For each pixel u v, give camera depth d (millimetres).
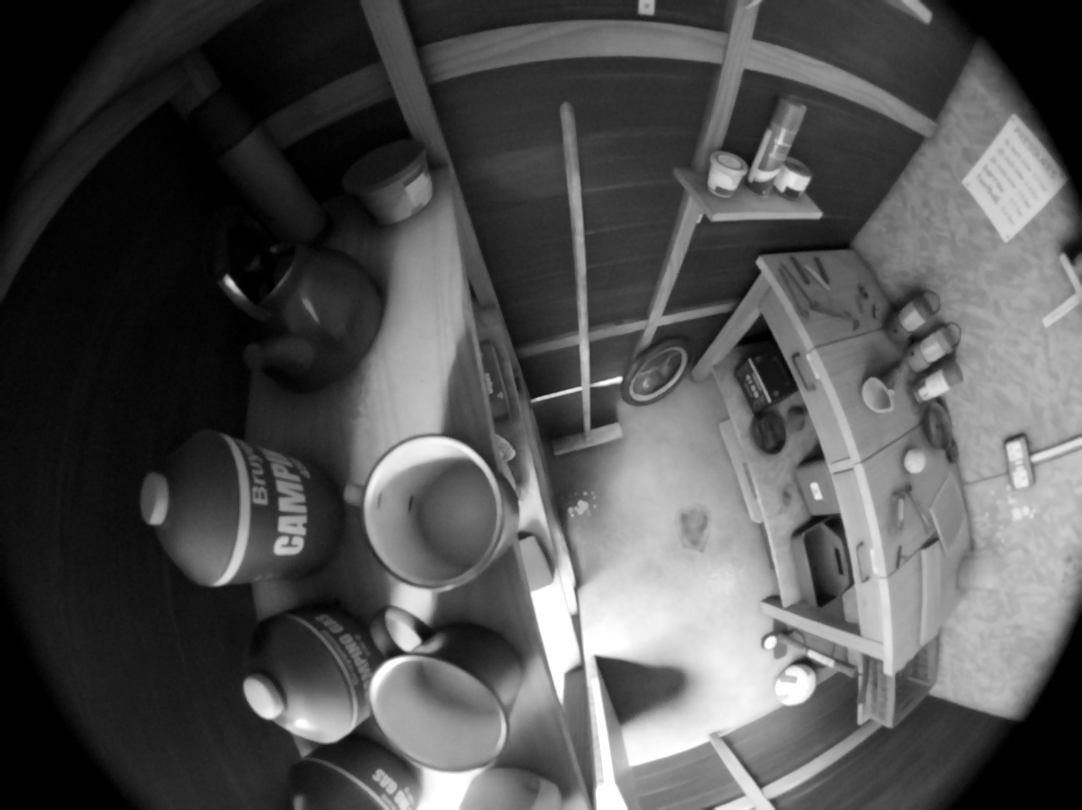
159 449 193
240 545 137
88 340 111
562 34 268
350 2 163
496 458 259
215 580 125
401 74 256
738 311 1042
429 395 279
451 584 155
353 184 307
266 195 266
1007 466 298
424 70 283
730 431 1441
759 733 837
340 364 280
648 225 694
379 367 294
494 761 116
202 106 130
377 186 299
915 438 568
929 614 380
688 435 1489
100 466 118
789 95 349
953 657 342
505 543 198
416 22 223
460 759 125
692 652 1153
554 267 779
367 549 239
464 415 270
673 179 569
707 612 1210
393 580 230
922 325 601
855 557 619
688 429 1498
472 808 117
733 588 1229
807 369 766
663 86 368
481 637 191
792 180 453
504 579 225
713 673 1099
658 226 701
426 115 322
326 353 260
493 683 146
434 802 151
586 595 1300
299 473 215
